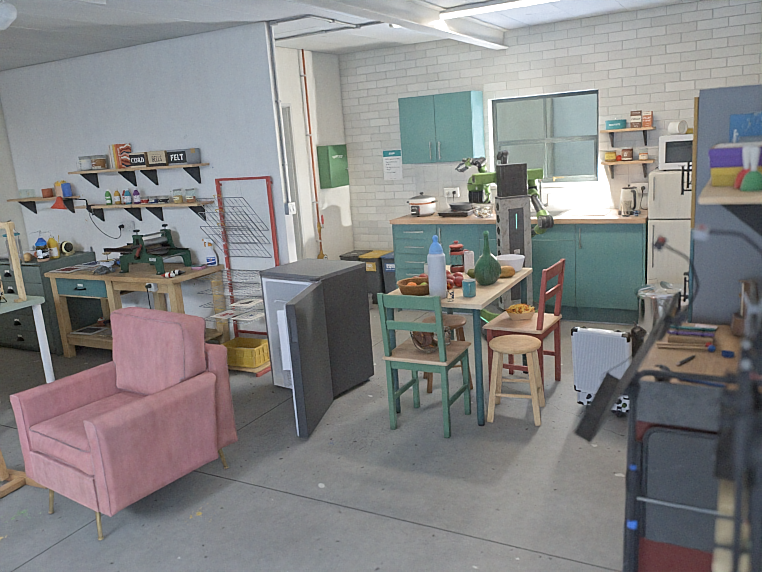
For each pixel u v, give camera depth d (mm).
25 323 5917
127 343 3389
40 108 6028
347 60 6769
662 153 5081
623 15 5473
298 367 3698
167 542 2908
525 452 3477
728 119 2683
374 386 4564
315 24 4974
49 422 3143
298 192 6304
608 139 5746
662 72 5431
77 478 2936
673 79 5405
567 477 3200
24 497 3396
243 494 3265
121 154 5477
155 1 3851
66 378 3340
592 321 5650
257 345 5264
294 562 2703
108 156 5747
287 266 4572
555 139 6062
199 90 5104
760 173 1982
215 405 3263
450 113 6059
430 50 6327
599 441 3537
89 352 5876
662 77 5439
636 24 5442
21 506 3308
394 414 3843
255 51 4778
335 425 3982
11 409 4638
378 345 5464
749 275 2774
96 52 5522
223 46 4903
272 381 4653
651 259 5201
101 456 2782
